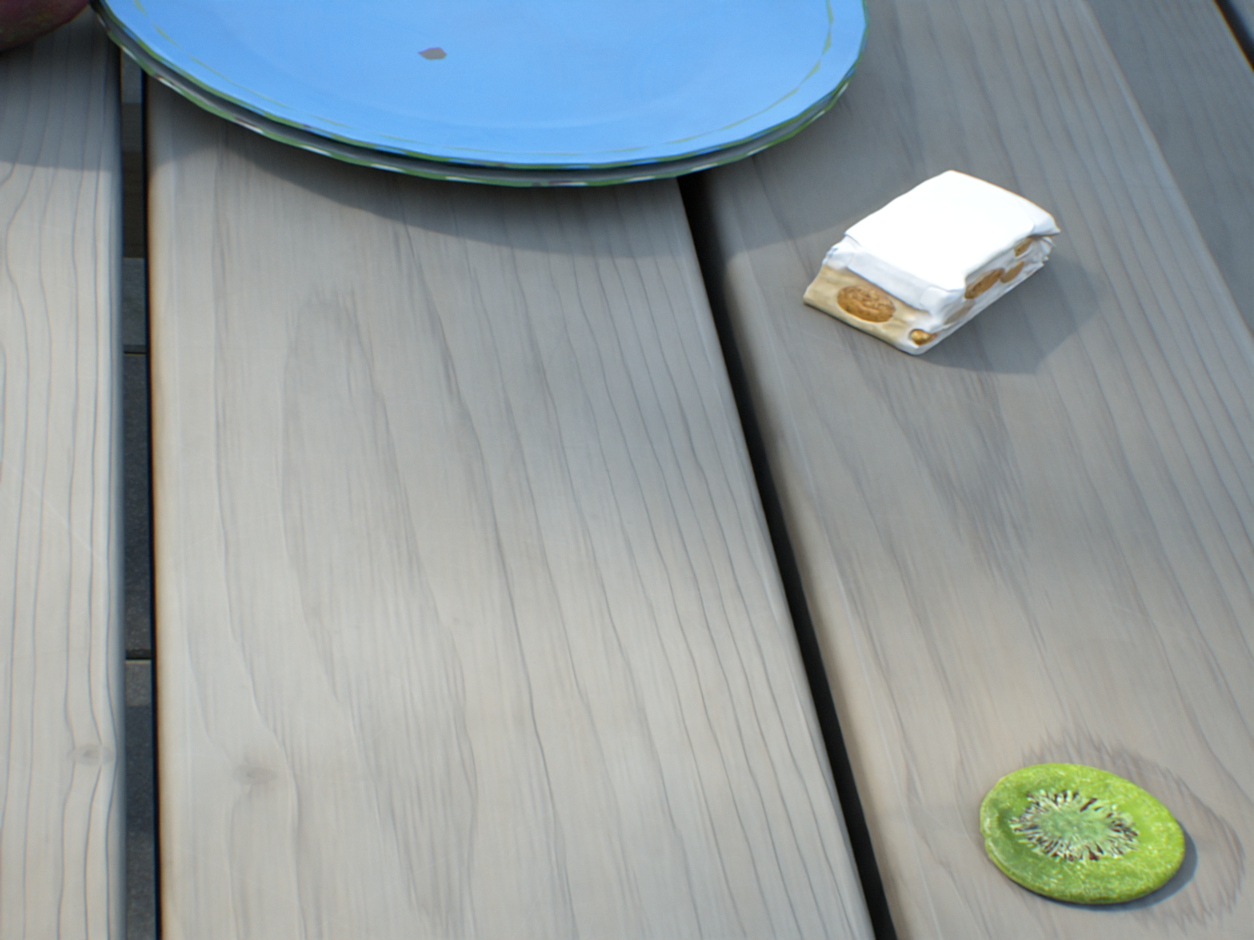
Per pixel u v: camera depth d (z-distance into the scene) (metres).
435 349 0.674
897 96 0.796
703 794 0.576
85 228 0.689
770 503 0.674
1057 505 0.667
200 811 0.551
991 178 0.771
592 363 0.680
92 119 0.725
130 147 1.229
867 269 0.697
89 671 0.575
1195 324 0.733
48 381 0.643
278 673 0.583
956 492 0.664
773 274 0.720
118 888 0.534
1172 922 0.570
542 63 0.757
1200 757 0.608
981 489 0.667
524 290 0.698
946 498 0.662
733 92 0.753
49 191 0.698
